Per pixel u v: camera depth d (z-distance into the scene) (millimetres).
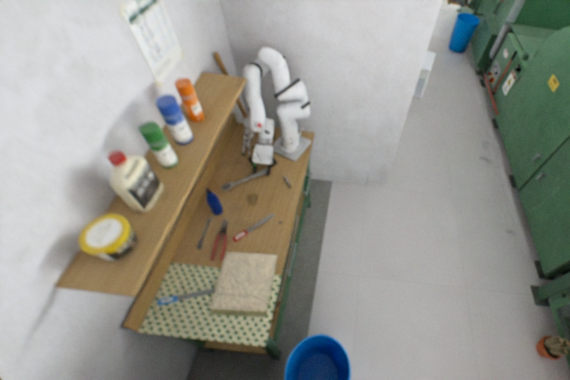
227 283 1287
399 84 1925
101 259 877
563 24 3423
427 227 2521
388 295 2143
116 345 1104
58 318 849
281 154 1766
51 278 814
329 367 1831
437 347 1966
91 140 888
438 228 2526
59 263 833
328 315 2020
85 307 942
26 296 749
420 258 2343
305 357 1820
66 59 780
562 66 2320
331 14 1561
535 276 2344
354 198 2628
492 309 2153
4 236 682
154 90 1140
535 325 2114
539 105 2551
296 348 1510
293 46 1720
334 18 1577
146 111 1110
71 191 843
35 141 728
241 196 1580
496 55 3509
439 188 2791
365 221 2498
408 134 3198
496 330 2067
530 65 2762
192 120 1241
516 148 2823
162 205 1005
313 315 2011
